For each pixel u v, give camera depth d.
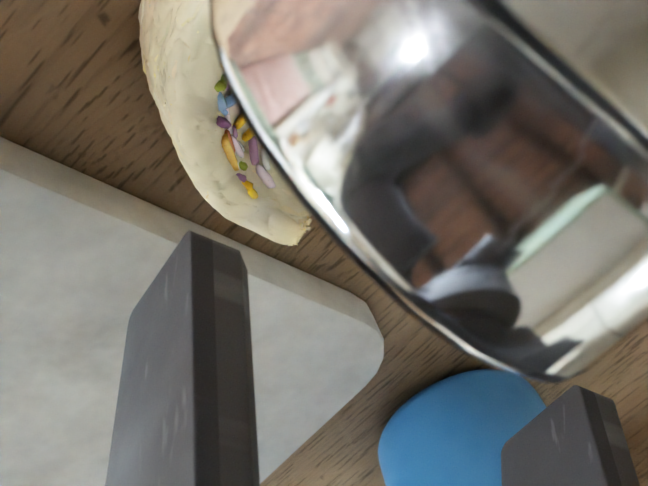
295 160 0.086
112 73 0.227
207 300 0.151
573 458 0.187
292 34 0.085
